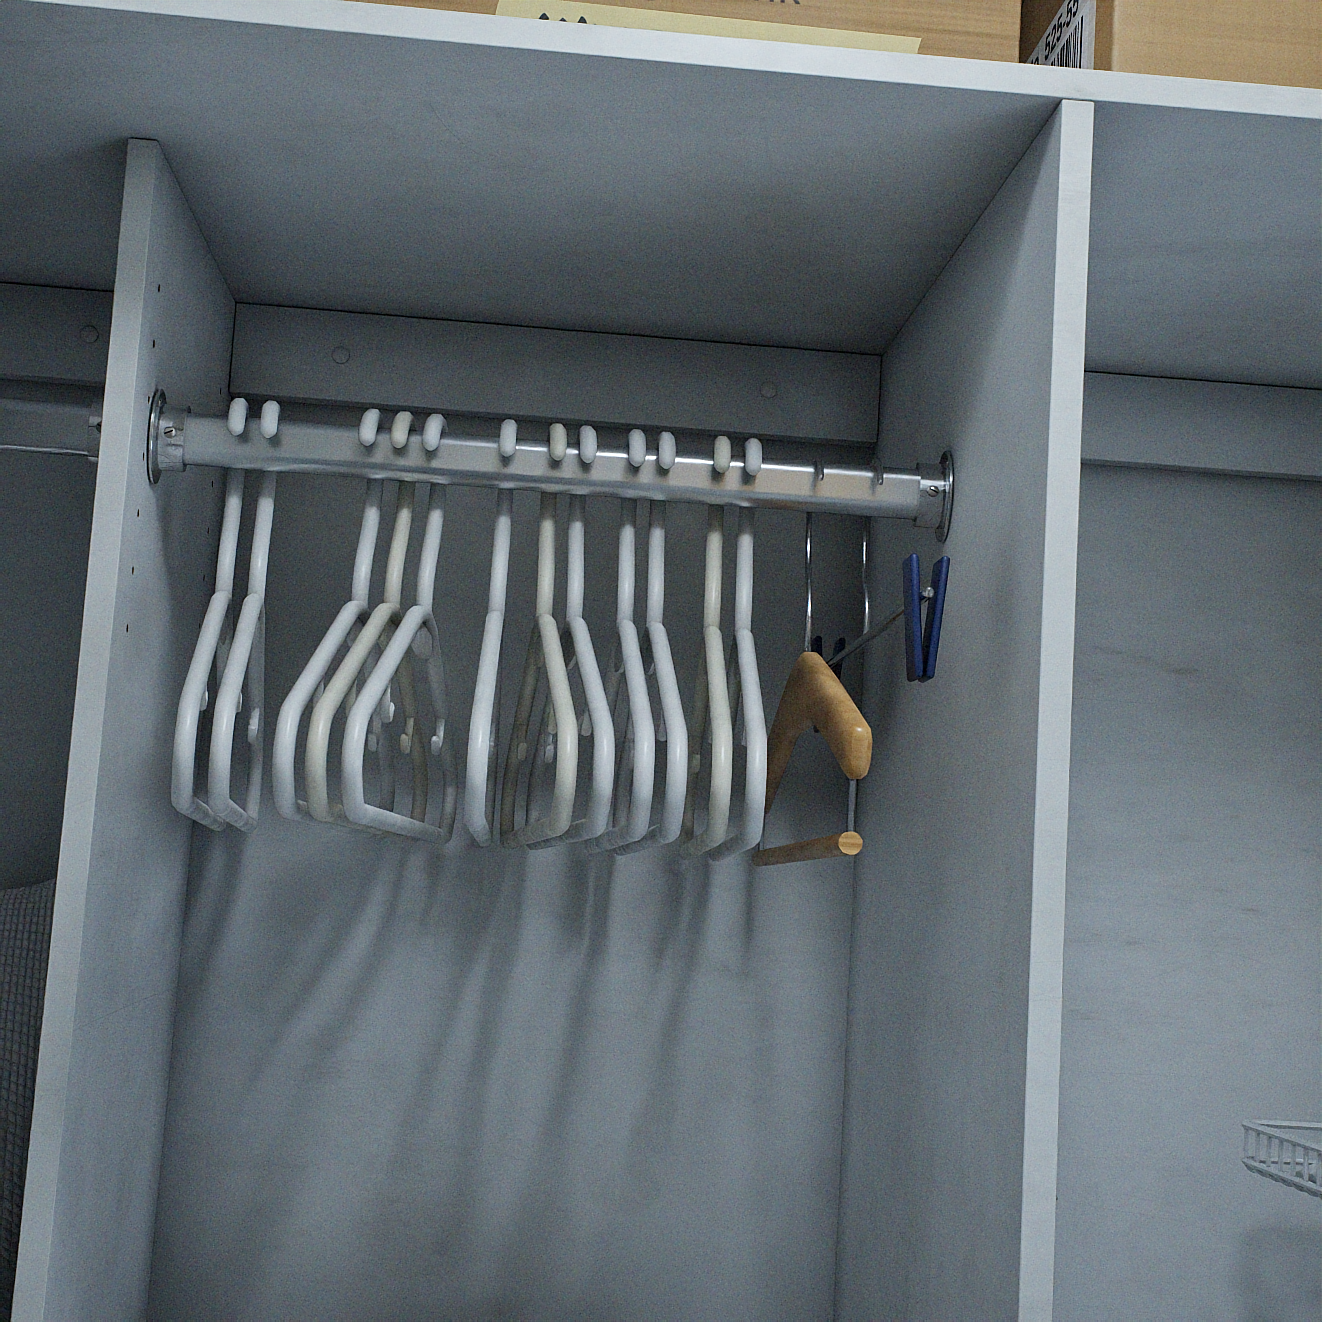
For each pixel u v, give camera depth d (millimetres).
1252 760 1355
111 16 889
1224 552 1371
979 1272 915
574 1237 1281
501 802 1262
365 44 901
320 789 865
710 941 1311
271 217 1147
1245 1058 1330
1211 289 1174
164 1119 1266
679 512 1344
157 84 963
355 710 873
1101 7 980
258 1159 1271
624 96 941
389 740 1216
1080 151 910
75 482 1314
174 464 1069
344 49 908
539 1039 1294
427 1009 1291
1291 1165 1152
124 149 1053
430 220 1134
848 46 1006
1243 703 1359
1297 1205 1321
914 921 1114
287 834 1297
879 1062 1188
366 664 1131
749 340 1338
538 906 1305
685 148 1001
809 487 1094
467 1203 1278
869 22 1009
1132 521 1369
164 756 1173
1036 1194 851
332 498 1326
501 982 1297
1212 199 1029
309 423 1079
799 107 941
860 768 868
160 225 1056
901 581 1224
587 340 1336
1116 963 1331
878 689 1277
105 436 1014
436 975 1294
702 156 1011
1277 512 1378
